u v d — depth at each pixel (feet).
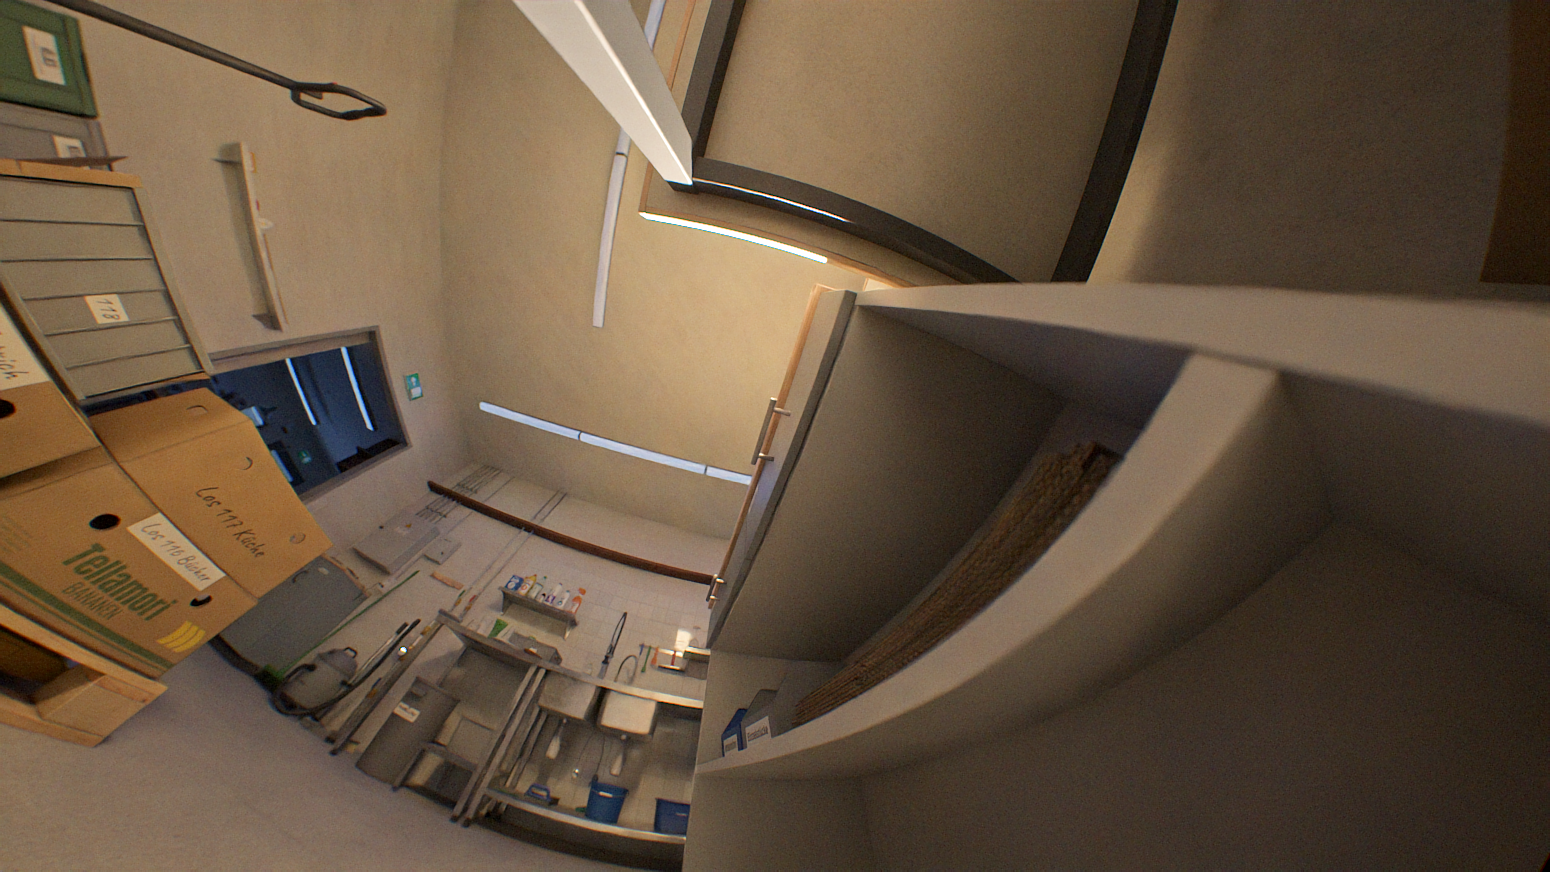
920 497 1.456
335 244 3.841
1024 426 1.236
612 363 8.515
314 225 3.260
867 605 1.961
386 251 5.157
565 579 7.847
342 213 3.738
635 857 2.652
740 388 8.722
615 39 0.310
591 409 9.256
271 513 1.110
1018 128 0.826
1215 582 0.212
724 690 2.084
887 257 1.169
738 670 2.284
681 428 9.415
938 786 0.998
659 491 10.675
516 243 6.876
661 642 7.066
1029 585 0.235
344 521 5.189
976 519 1.534
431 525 7.002
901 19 0.684
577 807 2.866
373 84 3.030
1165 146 0.606
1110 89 0.636
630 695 4.536
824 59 0.802
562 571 8.054
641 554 9.768
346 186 3.581
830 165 1.012
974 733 0.585
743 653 2.429
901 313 0.811
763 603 1.957
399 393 6.738
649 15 4.085
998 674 0.261
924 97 0.834
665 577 9.189
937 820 0.878
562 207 6.483
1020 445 1.288
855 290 7.308
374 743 2.100
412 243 5.824
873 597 1.907
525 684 3.956
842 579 1.797
